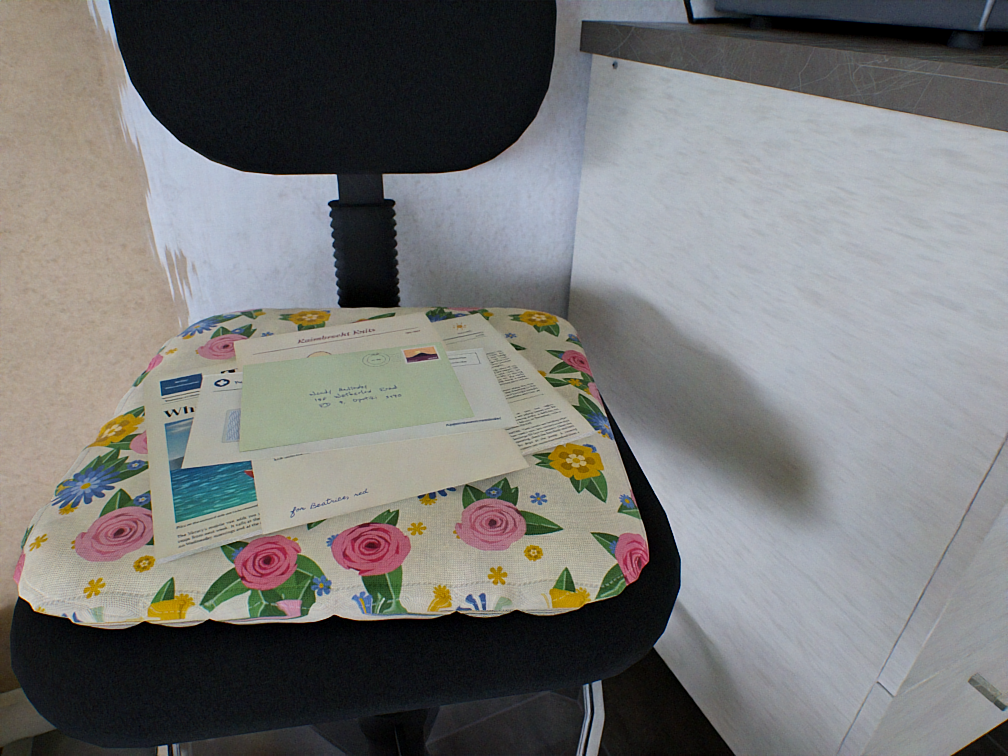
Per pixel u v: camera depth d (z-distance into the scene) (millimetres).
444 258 846
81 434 756
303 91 572
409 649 373
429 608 364
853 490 556
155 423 463
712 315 673
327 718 374
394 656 371
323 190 739
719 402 688
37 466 752
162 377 512
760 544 673
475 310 653
